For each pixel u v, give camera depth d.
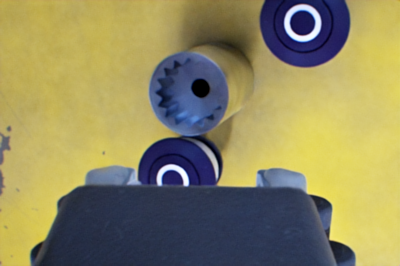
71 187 0.366
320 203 0.169
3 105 0.358
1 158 0.369
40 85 0.351
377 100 0.320
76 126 0.354
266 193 0.086
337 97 0.323
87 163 0.360
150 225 0.076
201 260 0.069
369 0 0.306
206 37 0.326
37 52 0.345
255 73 0.327
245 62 0.320
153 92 0.294
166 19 0.327
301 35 0.275
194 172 0.304
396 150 0.326
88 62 0.341
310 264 0.070
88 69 0.343
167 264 0.068
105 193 0.083
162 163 0.305
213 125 0.293
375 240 0.342
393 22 0.307
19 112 0.358
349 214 0.341
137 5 0.327
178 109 0.311
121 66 0.339
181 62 0.287
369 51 0.314
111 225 0.075
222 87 0.288
